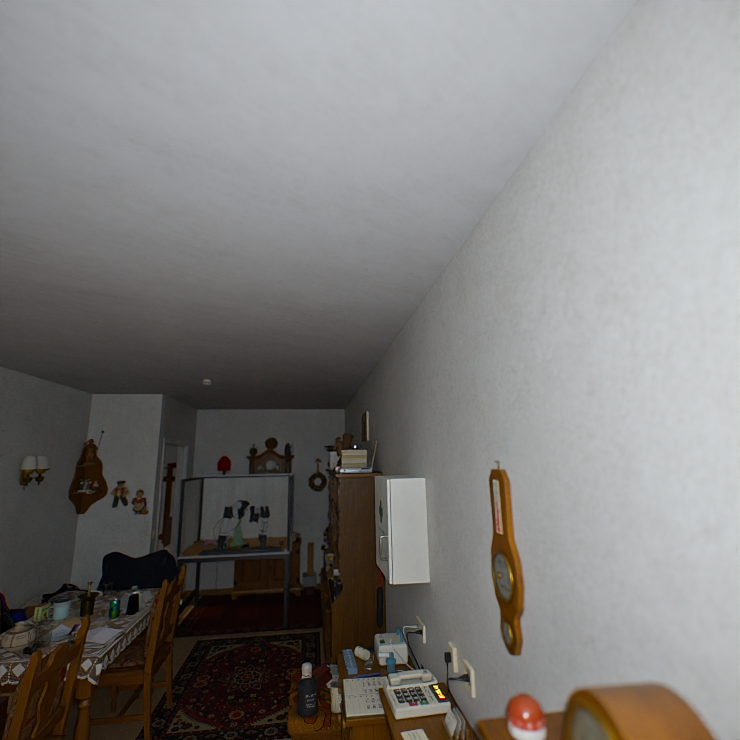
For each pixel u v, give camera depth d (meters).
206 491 5.866
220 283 1.892
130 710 3.224
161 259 1.658
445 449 1.755
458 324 1.617
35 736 2.004
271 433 6.561
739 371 0.558
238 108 0.954
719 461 0.584
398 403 2.691
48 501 4.051
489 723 0.882
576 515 0.893
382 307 2.230
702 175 0.613
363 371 3.861
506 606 1.163
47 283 1.860
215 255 1.634
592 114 0.856
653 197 0.701
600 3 0.746
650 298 0.705
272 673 3.736
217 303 2.132
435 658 1.862
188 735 2.910
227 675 3.715
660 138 0.688
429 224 1.443
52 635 2.697
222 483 5.912
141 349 2.974
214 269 1.753
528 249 1.102
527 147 1.091
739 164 0.560
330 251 1.619
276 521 5.914
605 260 0.813
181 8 0.741
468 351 1.512
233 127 1.008
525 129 1.031
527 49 0.828
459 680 1.567
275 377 4.068
